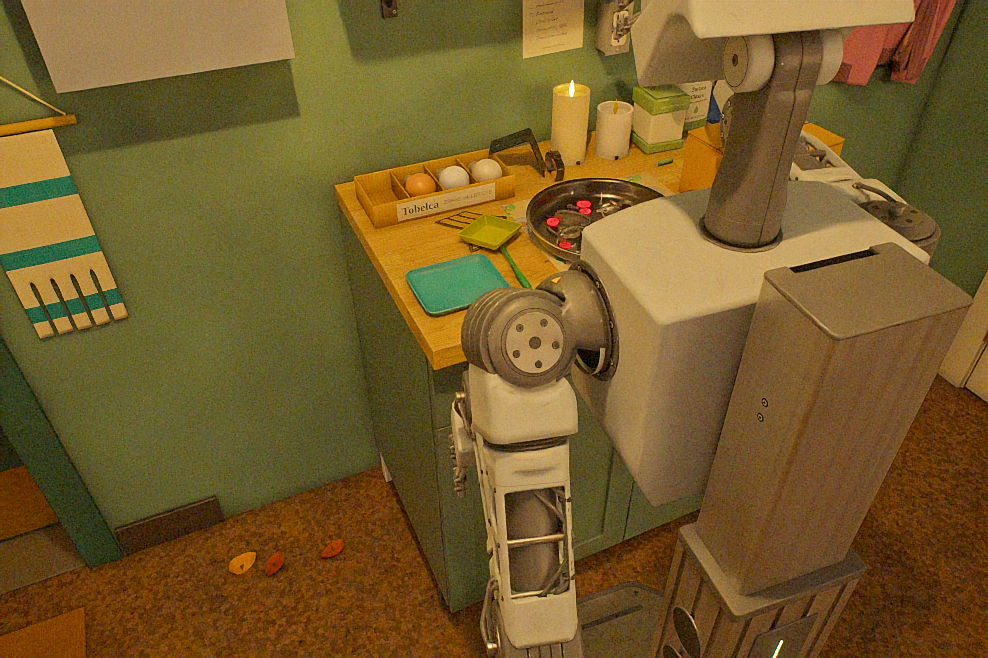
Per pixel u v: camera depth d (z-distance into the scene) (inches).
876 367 22.79
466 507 55.74
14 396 58.15
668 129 62.83
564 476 28.64
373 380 68.77
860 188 34.90
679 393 27.12
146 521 71.54
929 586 70.09
